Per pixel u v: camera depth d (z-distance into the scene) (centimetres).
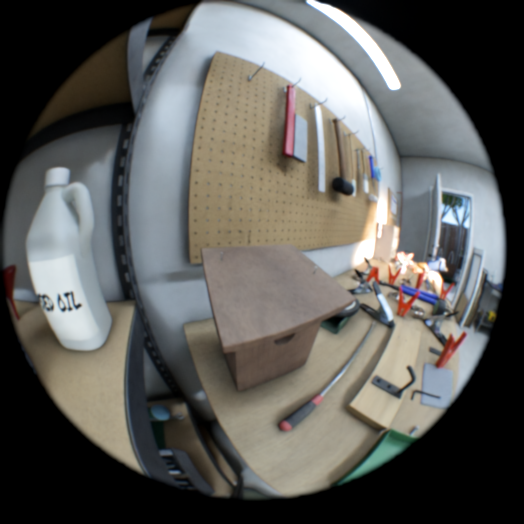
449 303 26.4
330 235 54.6
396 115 82.9
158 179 25.1
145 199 24.7
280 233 40.9
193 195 27.5
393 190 132.6
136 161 21.6
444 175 98.9
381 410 8.1
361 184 64.7
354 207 62.9
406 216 189.4
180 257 31.1
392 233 86.4
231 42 18.2
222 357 25.3
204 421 44.7
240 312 13.8
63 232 7.7
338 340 28.9
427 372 9.7
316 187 45.1
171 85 18.7
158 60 12.8
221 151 30.3
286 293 17.1
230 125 27.2
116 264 22.0
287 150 30.7
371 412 8.7
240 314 13.6
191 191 27.1
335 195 51.9
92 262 13.7
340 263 69.9
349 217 61.3
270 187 36.2
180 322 33.7
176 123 23.3
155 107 19.4
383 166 97.5
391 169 121.3
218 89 22.7
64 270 7.8
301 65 33.0
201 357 24.5
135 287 23.3
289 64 30.6
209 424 48.5
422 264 72.0
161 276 29.5
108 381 7.2
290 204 40.9
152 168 23.8
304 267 23.0
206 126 24.8
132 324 17.8
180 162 26.5
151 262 27.9
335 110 48.4
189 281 33.3
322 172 40.5
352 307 33.9
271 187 36.3
